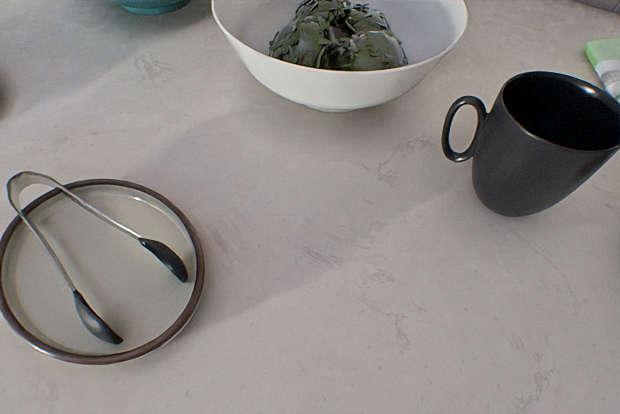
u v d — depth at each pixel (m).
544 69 0.462
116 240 0.295
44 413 0.231
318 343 0.260
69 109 0.395
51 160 0.352
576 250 0.310
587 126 0.292
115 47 0.464
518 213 0.309
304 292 0.282
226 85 0.425
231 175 0.347
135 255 0.288
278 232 0.312
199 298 0.260
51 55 0.450
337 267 0.295
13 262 0.280
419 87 0.433
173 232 0.301
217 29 0.495
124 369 0.246
